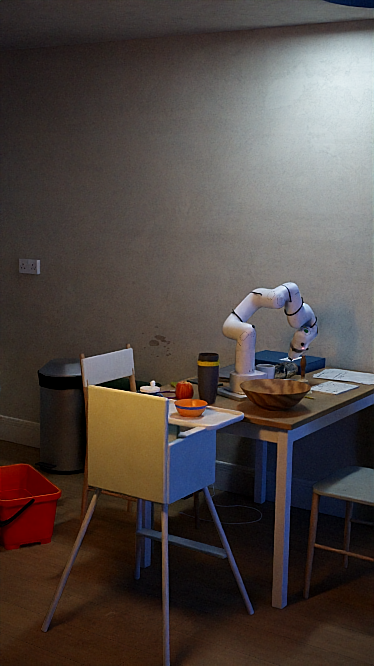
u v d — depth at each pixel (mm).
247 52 4580
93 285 5300
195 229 4872
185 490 3230
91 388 3262
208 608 3573
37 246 5501
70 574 3858
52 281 5469
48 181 5393
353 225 4380
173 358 5051
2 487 4504
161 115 4904
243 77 4608
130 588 3736
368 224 4338
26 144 5453
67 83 5229
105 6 4029
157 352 5106
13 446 5695
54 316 5493
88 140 5194
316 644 3309
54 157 5346
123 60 4997
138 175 5033
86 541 4215
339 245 4432
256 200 4651
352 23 4264
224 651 3247
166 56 4843
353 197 4363
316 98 4407
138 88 4965
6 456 5486
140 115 4979
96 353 5348
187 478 3233
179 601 3628
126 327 5204
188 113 4811
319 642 3324
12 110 5482
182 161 4866
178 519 4512
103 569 3914
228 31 4624
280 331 4665
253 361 3851
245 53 4586
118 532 4330
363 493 3553
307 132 4453
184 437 3191
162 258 5011
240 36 4590
